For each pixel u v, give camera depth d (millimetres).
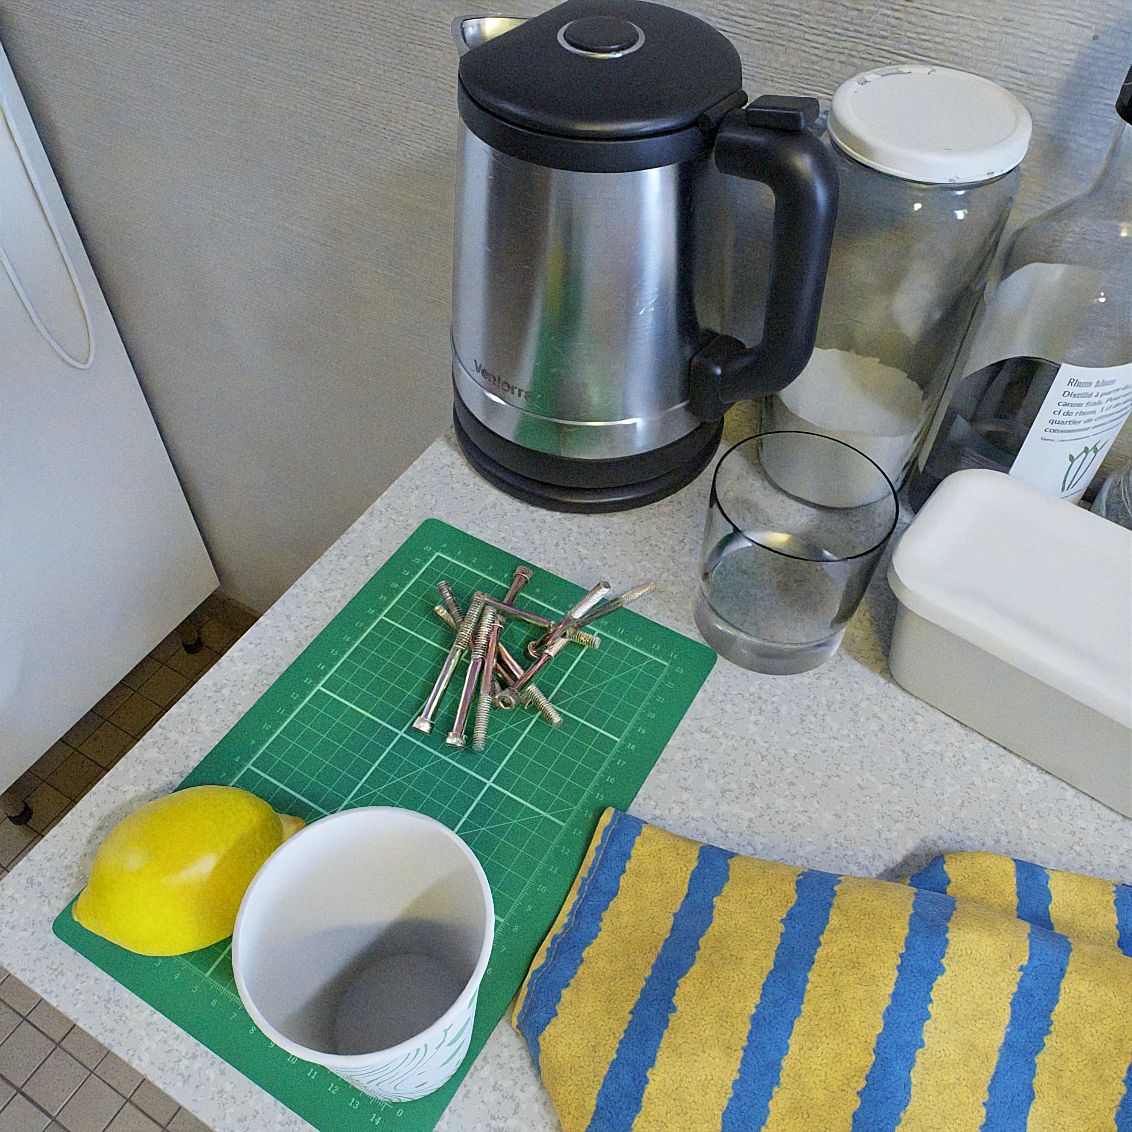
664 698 495
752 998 379
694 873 423
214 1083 388
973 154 415
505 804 459
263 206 806
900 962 377
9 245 895
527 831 450
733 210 490
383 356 856
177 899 376
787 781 470
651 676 503
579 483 554
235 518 1226
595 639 499
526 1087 388
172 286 954
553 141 424
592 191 437
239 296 907
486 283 492
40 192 884
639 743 479
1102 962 380
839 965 380
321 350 897
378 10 624
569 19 465
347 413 943
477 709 474
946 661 462
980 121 435
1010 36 455
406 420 901
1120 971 377
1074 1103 361
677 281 477
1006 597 433
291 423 1008
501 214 461
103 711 1369
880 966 377
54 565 1090
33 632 1103
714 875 419
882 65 492
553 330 487
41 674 1138
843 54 498
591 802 460
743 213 586
